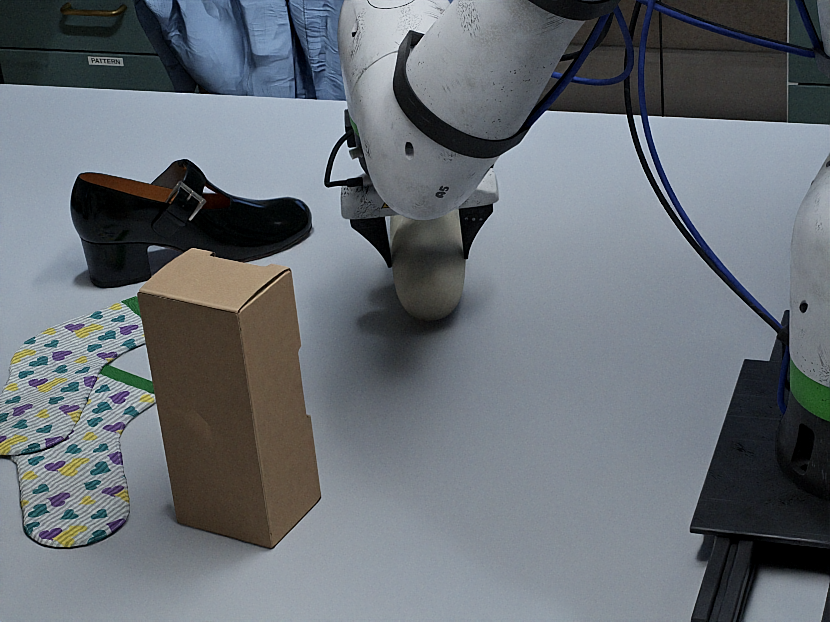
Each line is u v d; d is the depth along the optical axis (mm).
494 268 1986
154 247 2090
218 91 2797
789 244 1977
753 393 1681
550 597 1525
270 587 1566
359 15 1657
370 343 1880
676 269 1953
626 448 1691
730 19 3882
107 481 1706
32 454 1754
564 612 1508
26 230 2150
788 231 2001
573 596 1523
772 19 3856
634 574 1540
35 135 2369
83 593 1580
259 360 1540
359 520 1633
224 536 1630
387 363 1845
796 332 1518
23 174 2276
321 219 2113
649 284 1932
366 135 1601
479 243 2035
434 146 1553
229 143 2302
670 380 1778
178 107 2405
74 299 2005
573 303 1912
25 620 1556
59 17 3633
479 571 1560
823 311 1476
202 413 1572
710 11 3887
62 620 1552
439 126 1539
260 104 2392
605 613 1502
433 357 1848
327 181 1836
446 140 1545
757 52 3895
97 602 1568
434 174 1571
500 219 2078
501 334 1873
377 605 1534
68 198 2211
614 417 1734
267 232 2042
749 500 1549
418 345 1869
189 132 2338
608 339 1849
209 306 1515
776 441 1598
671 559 1553
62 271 2060
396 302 1944
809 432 1556
